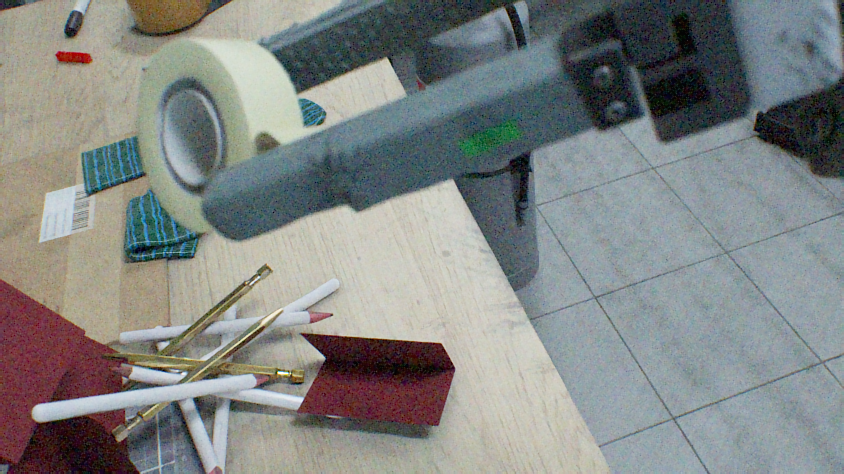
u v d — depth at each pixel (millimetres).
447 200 708
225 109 209
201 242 704
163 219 709
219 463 526
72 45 1005
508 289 622
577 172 1853
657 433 1339
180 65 219
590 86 159
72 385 544
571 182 1830
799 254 1593
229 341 589
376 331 606
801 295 1517
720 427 1333
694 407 1367
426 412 530
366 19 222
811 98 231
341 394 552
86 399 449
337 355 580
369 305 626
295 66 232
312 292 627
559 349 1488
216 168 217
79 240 717
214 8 1032
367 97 843
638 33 152
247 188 186
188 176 229
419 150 173
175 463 538
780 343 1443
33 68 973
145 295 656
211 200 189
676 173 1813
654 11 147
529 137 170
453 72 1235
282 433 549
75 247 711
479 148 173
